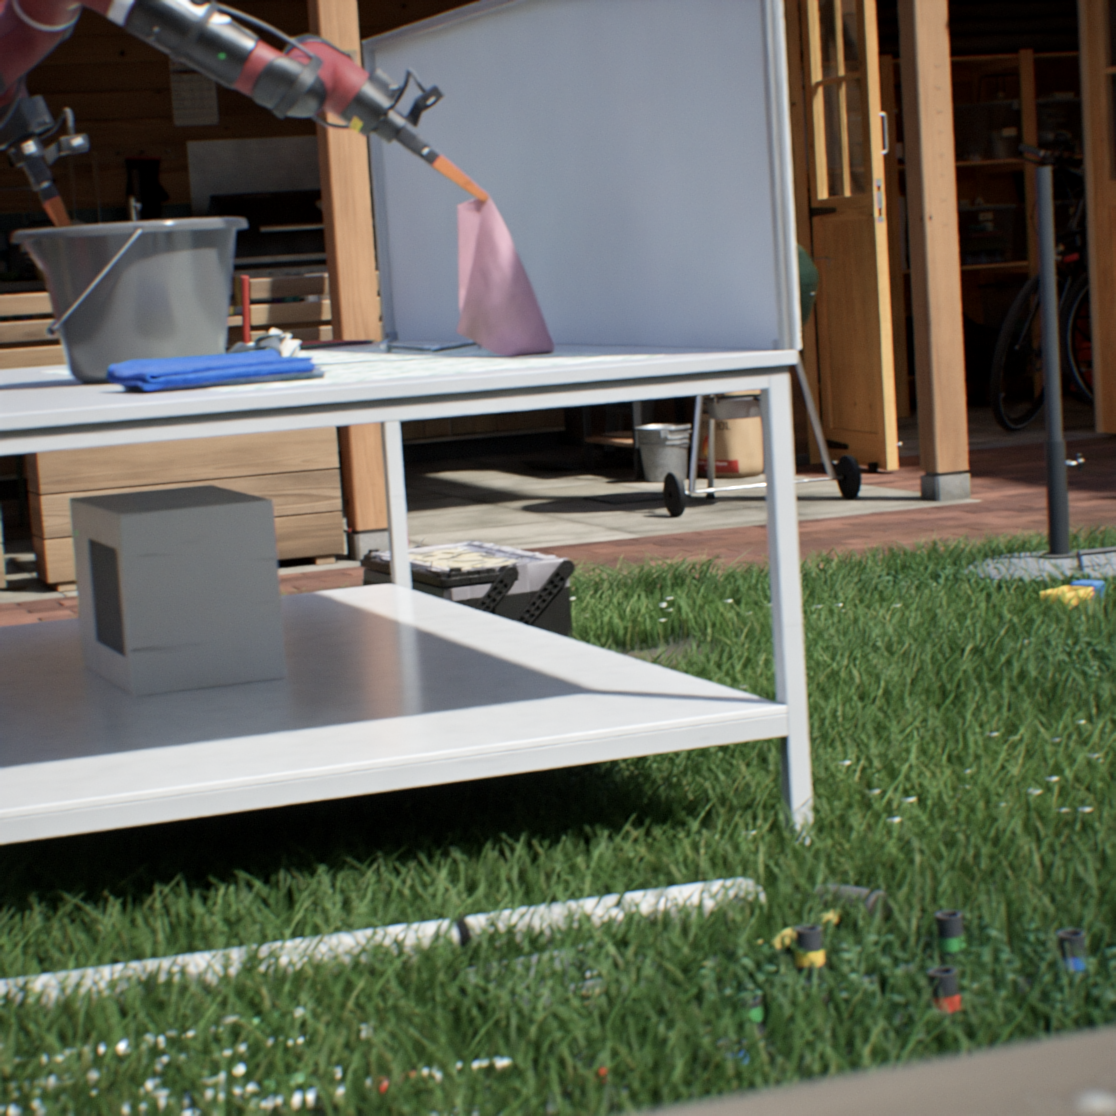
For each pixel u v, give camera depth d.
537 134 4.593
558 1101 2.620
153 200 11.861
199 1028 2.926
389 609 5.115
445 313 5.155
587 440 10.725
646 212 4.181
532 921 3.348
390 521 5.492
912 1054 2.774
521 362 3.894
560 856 3.619
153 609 4.244
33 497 7.814
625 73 4.203
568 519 8.895
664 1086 2.643
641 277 4.226
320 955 3.058
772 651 5.234
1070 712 4.463
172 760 3.662
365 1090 2.696
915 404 13.322
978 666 5.200
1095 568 6.259
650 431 10.002
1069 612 5.721
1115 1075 1.030
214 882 3.651
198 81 11.946
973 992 2.897
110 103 11.821
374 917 3.511
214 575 4.276
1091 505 8.290
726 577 6.447
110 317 4.034
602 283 4.383
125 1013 3.160
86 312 4.046
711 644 5.755
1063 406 12.758
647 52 4.114
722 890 3.292
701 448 10.108
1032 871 3.468
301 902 3.551
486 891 3.606
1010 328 11.020
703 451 10.092
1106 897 3.310
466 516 9.222
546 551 7.981
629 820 4.032
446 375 3.640
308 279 8.150
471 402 3.572
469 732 3.730
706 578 6.450
